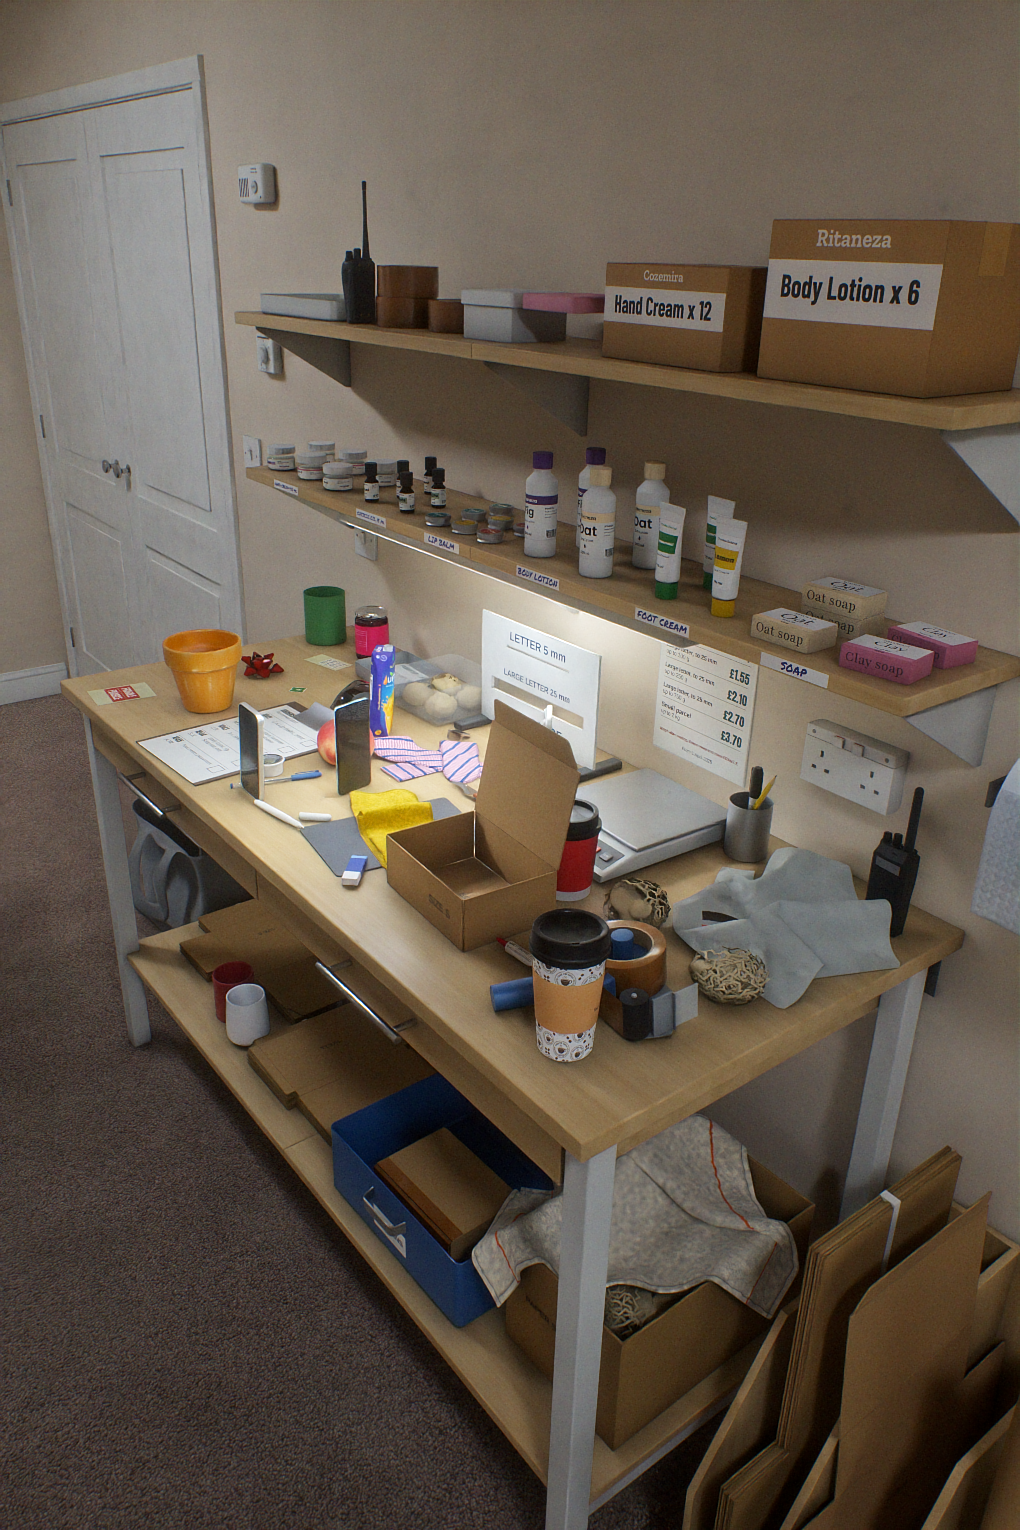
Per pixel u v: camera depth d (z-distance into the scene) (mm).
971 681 1303
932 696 1262
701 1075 1241
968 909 1511
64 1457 1742
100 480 3824
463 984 1383
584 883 1558
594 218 1754
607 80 1669
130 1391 1844
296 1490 1705
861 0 1335
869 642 1317
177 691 2248
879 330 1185
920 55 1296
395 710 2184
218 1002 2298
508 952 1439
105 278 3374
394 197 2147
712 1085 1257
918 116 1314
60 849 3457
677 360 1409
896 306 1164
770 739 1718
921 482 1420
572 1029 1232
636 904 1479
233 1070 2183
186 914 2836
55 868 3354
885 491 1463
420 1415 1818
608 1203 1246
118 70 2966
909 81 1313
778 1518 1478
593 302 1579
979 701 1388
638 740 1958
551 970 1202
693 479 1718
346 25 2140
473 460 2144
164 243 3009
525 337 1710
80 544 4172
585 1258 1256
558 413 1829
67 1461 1736
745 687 1731
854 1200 1692
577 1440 1384
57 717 4397
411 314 1916
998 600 1375
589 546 1626
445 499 2049
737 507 1663
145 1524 1654
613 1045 1284
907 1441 1462
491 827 1605
